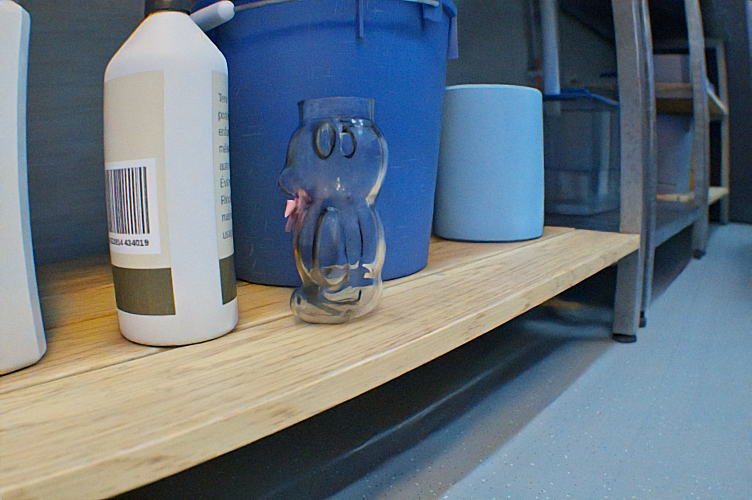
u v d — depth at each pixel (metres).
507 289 0.455
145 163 0.303
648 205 0.807
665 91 1.447
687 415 0.528
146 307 0.318
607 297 1.047
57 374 0.272
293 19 0.412
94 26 0.663
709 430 0.486
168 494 0.430
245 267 0.498
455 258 0.597
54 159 0.652
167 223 0.311
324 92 0.430
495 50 1.480
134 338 0.326
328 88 0.430
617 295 0.781
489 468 0.477
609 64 2.291
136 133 0.299
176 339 0.324
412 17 0.443
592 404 0.590
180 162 0.310
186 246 0.319
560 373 0.689
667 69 1.482
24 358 0.271
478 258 0.598
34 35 0.595
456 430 0.557
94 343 0.327
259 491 0.446
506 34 1.524
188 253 0.320
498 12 1.482
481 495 0.434
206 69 0.313
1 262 0.256
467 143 0.679
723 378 0.608
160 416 0.232
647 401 0.579
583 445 0.501
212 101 0.321
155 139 0.301
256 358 0.310
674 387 0.606
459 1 1.328
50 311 0.400
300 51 0.420
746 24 1.929
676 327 0.831
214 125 0.325
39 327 0.288
